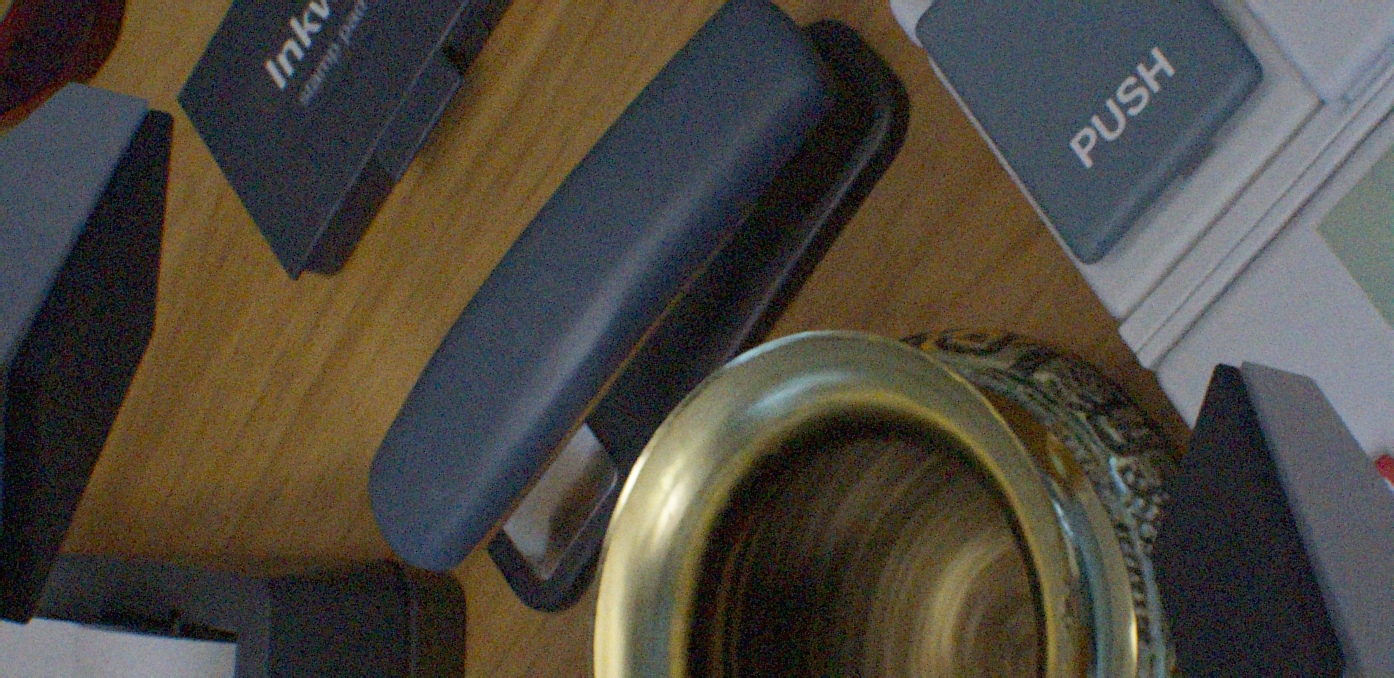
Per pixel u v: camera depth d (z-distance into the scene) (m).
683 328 0.494
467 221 0.544
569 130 0.529
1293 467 0.137
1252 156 0.372
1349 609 0.124
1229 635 0.136
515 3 0.543
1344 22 0.353
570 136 0.528
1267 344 0.366
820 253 0.482
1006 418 0.381
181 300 0.599
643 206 0.449
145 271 0.136
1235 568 0.137
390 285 0.556
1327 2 0.355
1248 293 0.369
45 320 0.113
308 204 0.551
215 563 0.523
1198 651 0.141
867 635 0.450
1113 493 0.371
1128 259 0.382
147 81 0.618
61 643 0.541
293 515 0.566
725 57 0.451
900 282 0.474
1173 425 0.436
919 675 0.449
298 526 0.565
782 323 0.489
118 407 0.134
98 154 0.128
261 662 0.477
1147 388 0.440
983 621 0.445
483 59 0.547
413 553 0.467
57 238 0.119
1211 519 0.144
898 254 0.475
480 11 0.536
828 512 0.444
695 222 0.446
